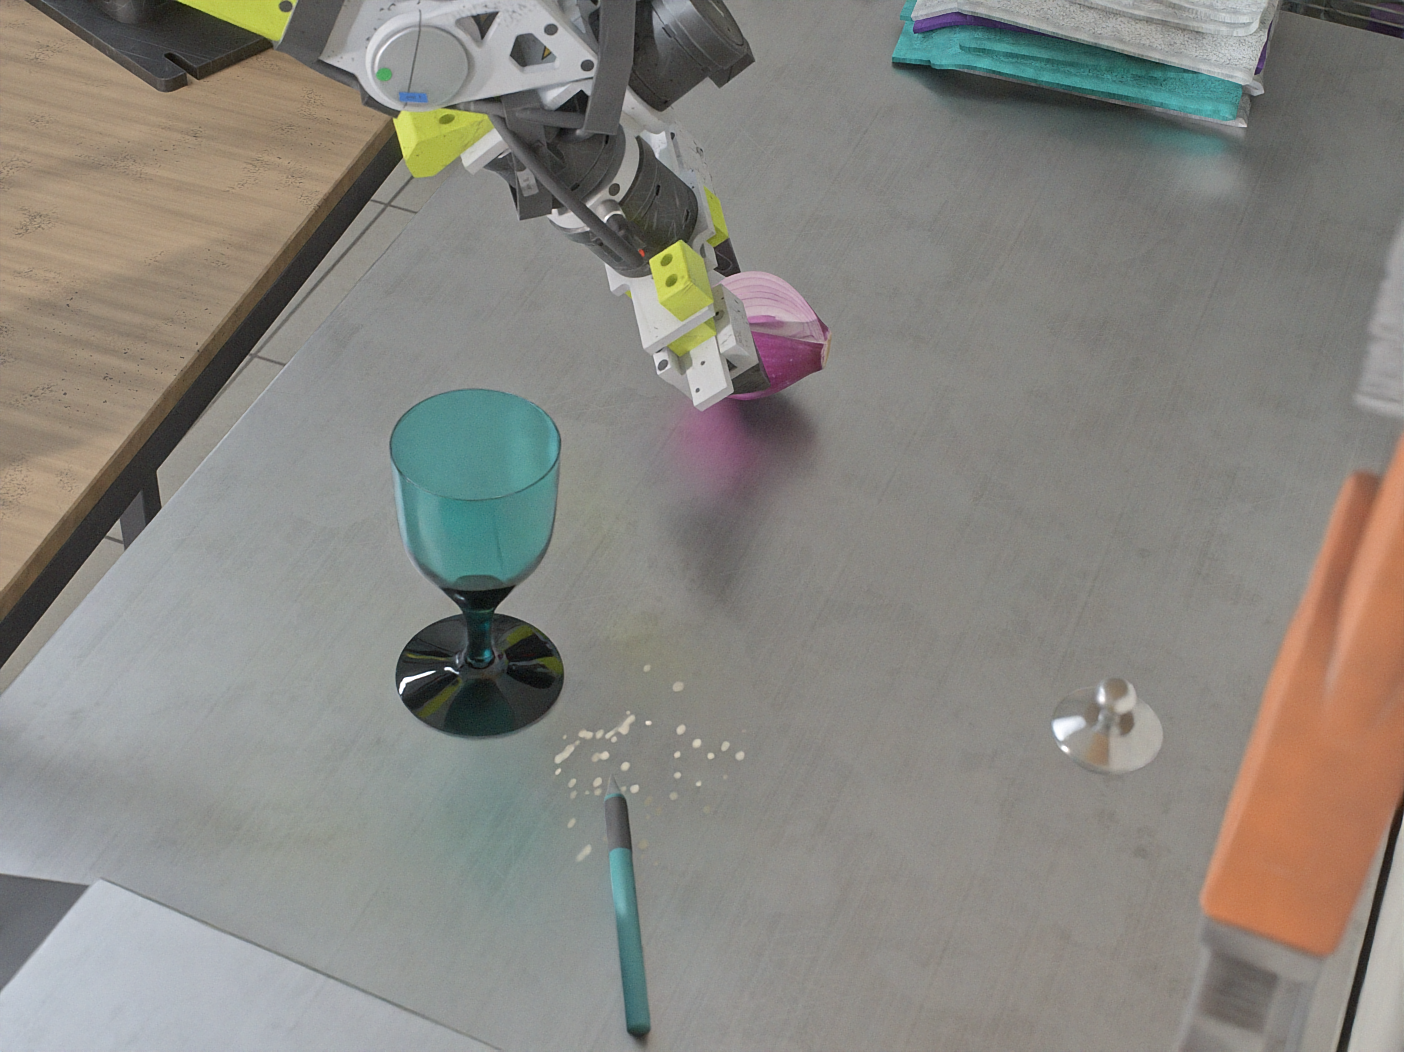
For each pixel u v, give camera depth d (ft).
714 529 4.019
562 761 3.622
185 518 3.974
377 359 4.305
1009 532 4.051
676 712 3.708
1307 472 4.205
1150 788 3.642
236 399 8.740
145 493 7.176
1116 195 4.804
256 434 4.138
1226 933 1.653
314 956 3.335
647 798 3.577
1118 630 3.890
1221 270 4.634
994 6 5.046
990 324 4.471
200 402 4.376
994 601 3.926
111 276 4.452
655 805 3.568
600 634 3.824
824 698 3.746
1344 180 4.884
